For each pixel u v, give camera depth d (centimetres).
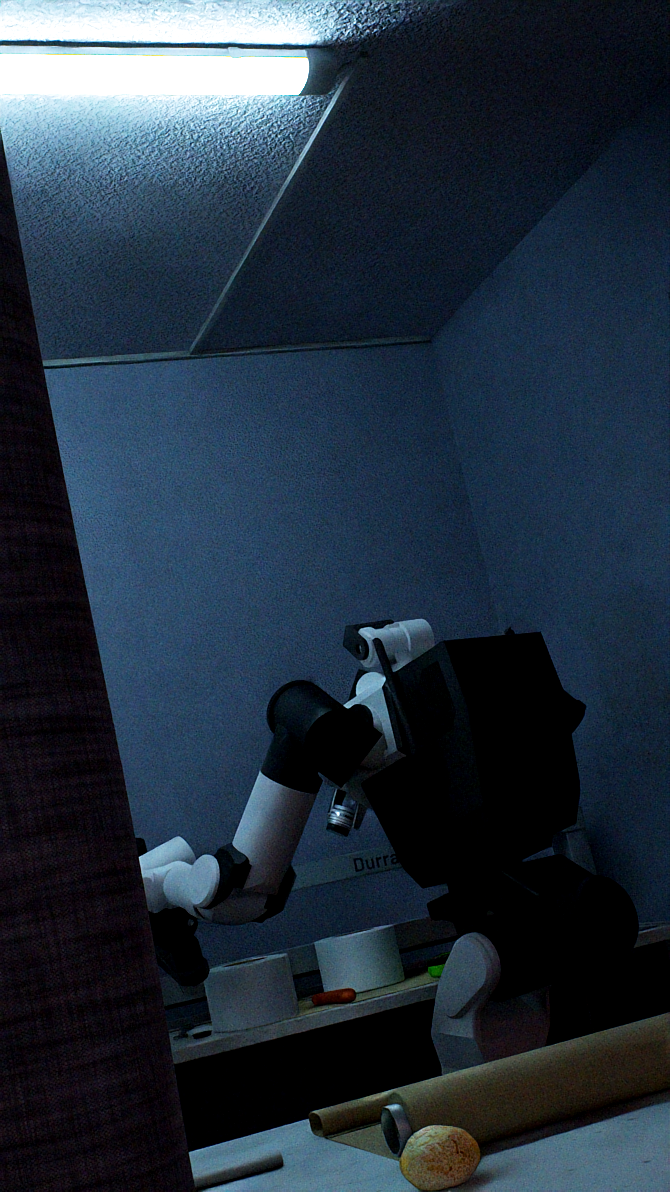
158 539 318.9
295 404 338.2
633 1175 90.1
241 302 309.6
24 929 47.3
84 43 207.4
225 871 204.5
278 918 307.6
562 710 209.3
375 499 339.3
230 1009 244.6
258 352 336.5
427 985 253.2
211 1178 114.9
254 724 316.2
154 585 316.1
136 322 308.3
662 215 261.5
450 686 200.4
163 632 314.2
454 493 346.8
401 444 345.1
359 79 232.2
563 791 206.5
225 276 295.0
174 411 327.5
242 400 333.9
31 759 48.7
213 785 309.8
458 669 200.1
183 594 317.8
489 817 197.0
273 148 248.1
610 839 308.5
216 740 312.4
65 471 315.5
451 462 348.5
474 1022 203.6
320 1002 257.3
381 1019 309.9
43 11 198.2
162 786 306.1
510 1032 208.2
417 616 335.6
